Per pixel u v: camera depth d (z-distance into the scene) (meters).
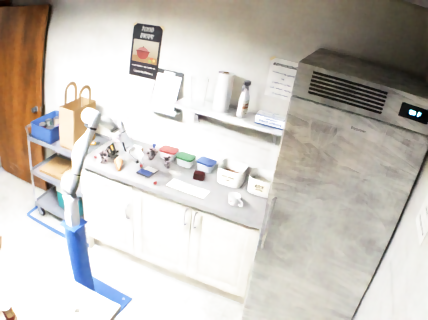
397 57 2.264
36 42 2.659
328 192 1.933
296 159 1.893
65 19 2.624
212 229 2.495
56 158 3.093
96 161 2.535
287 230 2.092
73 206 1.950
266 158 2.782
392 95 1.652
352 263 2.094
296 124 1.813
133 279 2.775
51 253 2.710
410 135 1.708
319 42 2.336
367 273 2.102
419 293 1.255
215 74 2.584
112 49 2.664
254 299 2.392
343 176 1.876
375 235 1.982
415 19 2.130
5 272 1.419
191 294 2.807
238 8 2.344
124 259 2.941
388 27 2.194
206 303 2.764
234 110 2.623
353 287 2.169
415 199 1.748
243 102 2.460
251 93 2.589
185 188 2.491
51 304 1.402
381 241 1.990
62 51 2.767
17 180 3.405
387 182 1.836
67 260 2.712
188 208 2.464
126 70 2.718
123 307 2.483
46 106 3.064
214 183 2.649
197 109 2.488
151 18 2.491
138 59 2.653
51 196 3.150
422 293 1.224
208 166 2.703
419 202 1.659
